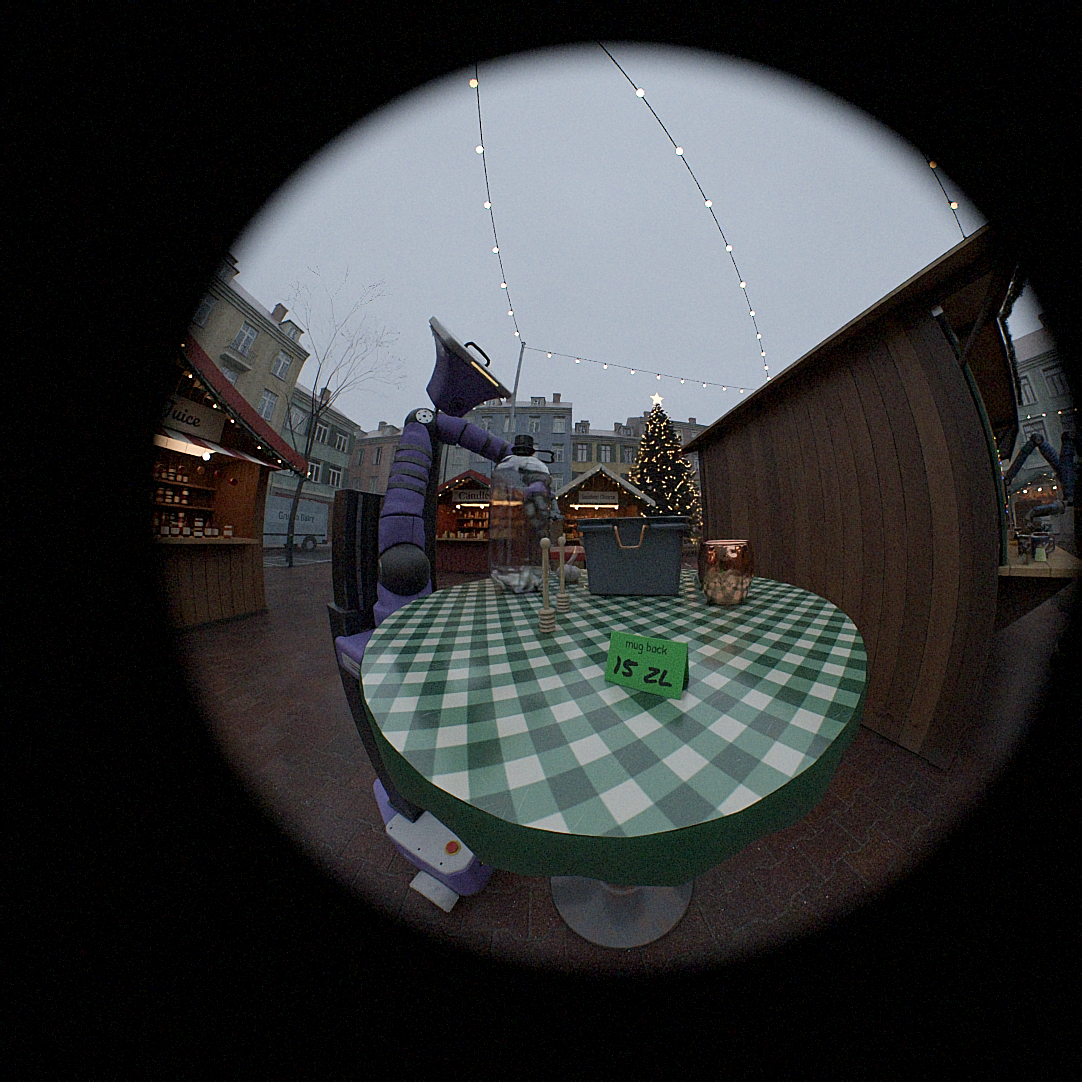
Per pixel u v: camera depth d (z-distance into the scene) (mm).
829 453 1083
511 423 3713
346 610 333
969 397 335
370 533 419
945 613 445
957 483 437
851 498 961
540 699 127
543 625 242
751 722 96
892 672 608
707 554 330
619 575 404
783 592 343
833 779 457
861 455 885
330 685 788
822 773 57
